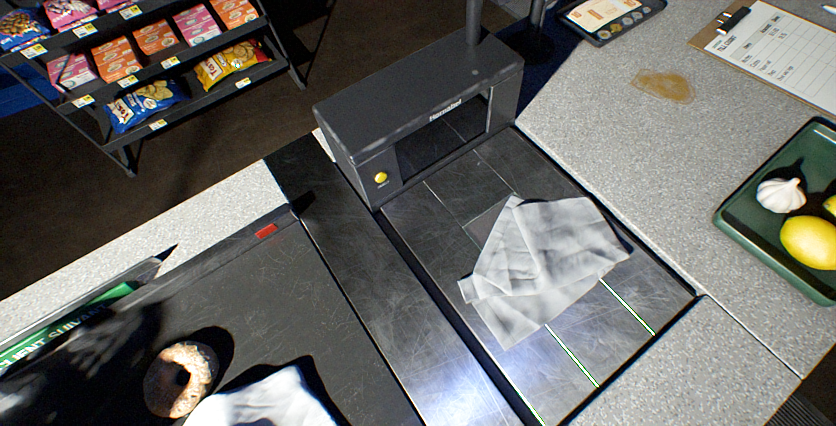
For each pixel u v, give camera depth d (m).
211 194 0.630
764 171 0.589
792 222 0.506
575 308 0.511
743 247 0.534
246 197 0.624
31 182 1.750
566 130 0.658
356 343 0.502
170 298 0.546
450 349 0.493
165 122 1.663
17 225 1.638
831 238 0.477
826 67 0.695
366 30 2.161
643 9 0.799
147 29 1.604
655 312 0.503
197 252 0.579
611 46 0.756
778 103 0.664
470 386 0.470
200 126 1.866
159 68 1.530
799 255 0.500
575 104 0.685
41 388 0.494
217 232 0.595
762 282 0.513
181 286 0.546
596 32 0.772
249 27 1.626
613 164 0.619
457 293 0.530
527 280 0.525
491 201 0.598
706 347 0.477
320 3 2.313
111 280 0.541
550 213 0.577
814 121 0.641
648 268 0.533
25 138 1.890
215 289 0.549
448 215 0.590
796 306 0.496
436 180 0.623
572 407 0.454
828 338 0.475
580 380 0.468
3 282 1.509
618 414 0.447
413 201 0.606
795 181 0.525
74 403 0.483
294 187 0.629
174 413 0.453
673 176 0.602
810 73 0.689
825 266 0.487
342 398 0.471
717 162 0.610
